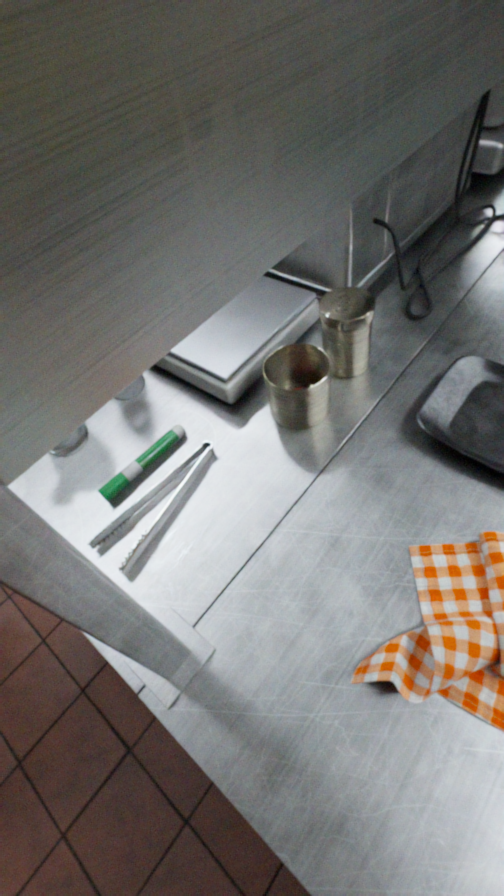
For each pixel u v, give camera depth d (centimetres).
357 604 39.6
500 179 83.0
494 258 68.2
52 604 21.9
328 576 41.6
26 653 124.5
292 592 41.1
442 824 30.0
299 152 22.2
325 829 30.6
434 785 31.2
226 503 48.0
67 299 16.1
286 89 19.7
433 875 28.6
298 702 35.5
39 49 12.2
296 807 31.5
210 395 58.5
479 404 50.6
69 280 15.8
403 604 39.1
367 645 37.4
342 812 31.0
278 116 20.1
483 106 56.9
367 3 21.3
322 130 22.8
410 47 25.6
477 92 35.1
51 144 13.5
